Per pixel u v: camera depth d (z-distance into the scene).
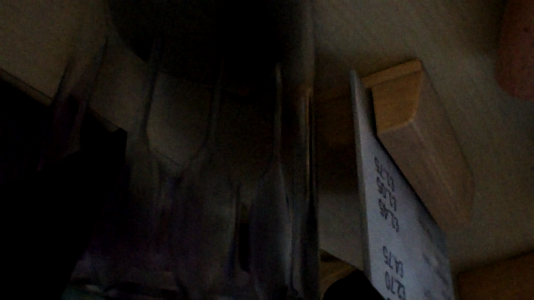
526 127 0.239
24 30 0.195
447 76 0.210
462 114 0.233
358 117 0.184
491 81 0.211
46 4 0.182
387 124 0.192
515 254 0.396
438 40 0.192
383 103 0.198
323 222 0.345
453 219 0.259
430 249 0.237
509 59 0.168
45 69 0.216
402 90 0.196
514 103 0.224
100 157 0.072
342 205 0.321
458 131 0.245
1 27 0.193
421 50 0.198
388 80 0.204
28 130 0.636
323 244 0.381
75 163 0.064
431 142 0.203
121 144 0.083
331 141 0.203
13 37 0.198
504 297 0.390
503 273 0.401
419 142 0.197
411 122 0.187
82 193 0.058
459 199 0.245
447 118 0.229
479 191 0.300
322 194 0.309
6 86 0.659
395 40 0.194
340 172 0.285
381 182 0.186
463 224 0.264
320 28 0.191
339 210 0.328
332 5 0.180
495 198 0.308
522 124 0.237
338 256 0.403
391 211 0.188
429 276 0.220
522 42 0.157
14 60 0.211
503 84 0.181
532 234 0.359
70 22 0.191
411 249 0.201
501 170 0.277
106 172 0.069
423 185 0.227
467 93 0.219
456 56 0.199
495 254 0.396
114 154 0.077
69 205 0.054
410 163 0.211
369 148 0.184
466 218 0.261
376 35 0.192
